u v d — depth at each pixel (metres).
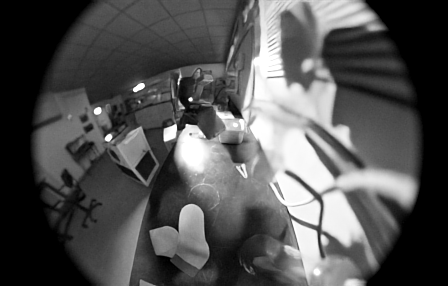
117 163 0.620
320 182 0.122
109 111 2.296
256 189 0.302
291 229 0.148
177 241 0.121
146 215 0.160
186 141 0.547
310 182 0.156
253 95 0.585
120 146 0.455
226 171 0.375
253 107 0.122
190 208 0.229
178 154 0.446
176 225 0.171
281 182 0.298
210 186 0.313
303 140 0.199
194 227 0.177
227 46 1.667
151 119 2.261
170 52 1.411
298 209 0.169
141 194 0.769
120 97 3.098
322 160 0.127
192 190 0.292
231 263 0.087
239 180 0.338
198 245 0.126
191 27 0.611
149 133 2.255
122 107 3.259
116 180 0.736
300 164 0.208
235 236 0.164
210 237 0.158
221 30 0.841
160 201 0.226
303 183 0.081
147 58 1.139
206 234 0.165
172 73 0.463
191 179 0.331
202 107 0.294
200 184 0.317
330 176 0.096
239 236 0.163
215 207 0.246
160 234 0.122
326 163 0.114
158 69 2.518
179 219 0.189
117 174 0.844
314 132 0.099
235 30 0.738
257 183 0.324
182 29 0.600
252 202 0.260
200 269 0.063
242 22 0.373
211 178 0.343
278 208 0.226
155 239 0.098
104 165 0.833
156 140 1.927
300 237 0.105
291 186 0.234
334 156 0.059
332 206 0.065
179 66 3.181
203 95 6.906
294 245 0.096
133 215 0.466
